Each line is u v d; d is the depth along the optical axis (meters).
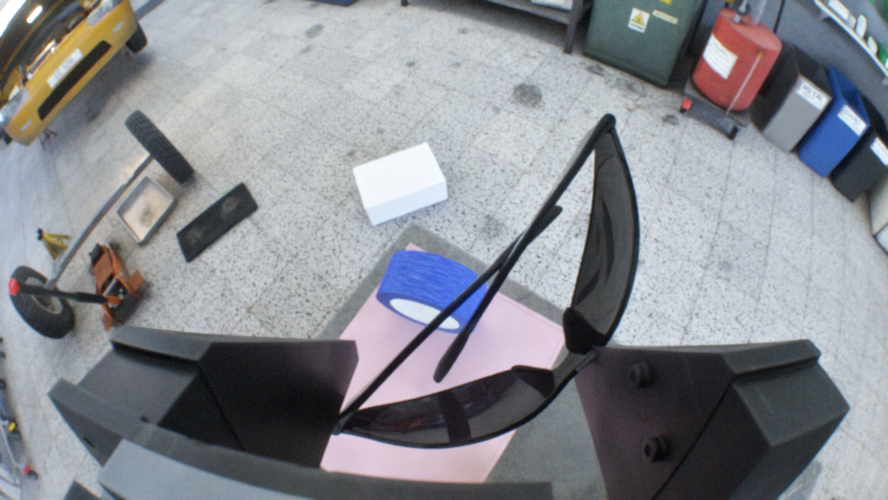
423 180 1.460
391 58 2.109
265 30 2.532
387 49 2.165
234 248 1.541
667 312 1.237
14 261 1.710
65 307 1.375
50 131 2.381
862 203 1.332
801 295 1.173
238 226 1.598
